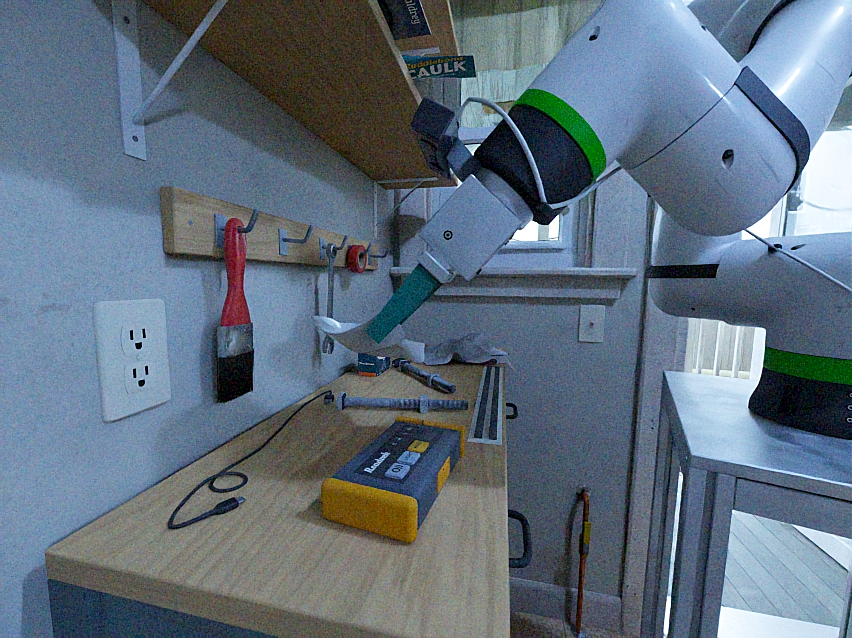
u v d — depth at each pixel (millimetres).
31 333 288
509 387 1184
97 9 326
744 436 447
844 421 443
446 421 550
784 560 1487
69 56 306
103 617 288
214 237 443
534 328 1146
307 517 326
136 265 369
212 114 456
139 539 296
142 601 265
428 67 508
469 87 2576
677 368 1069
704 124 291
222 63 469
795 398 487
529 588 1228
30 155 284
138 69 360
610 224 1052
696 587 417
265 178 560
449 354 999
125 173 355
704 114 291
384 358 834
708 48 282
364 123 643
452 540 299
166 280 402
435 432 422
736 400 584
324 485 316
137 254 369
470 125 3209
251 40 422
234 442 472
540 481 1194
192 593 253
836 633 1174
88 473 332
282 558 278
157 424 398
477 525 317
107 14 334
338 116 617
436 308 1210
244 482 375
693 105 288
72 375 317
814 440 438
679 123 295
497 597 245
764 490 375
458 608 237
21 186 279
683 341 1057
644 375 1072
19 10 274
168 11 377
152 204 383
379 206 1069
